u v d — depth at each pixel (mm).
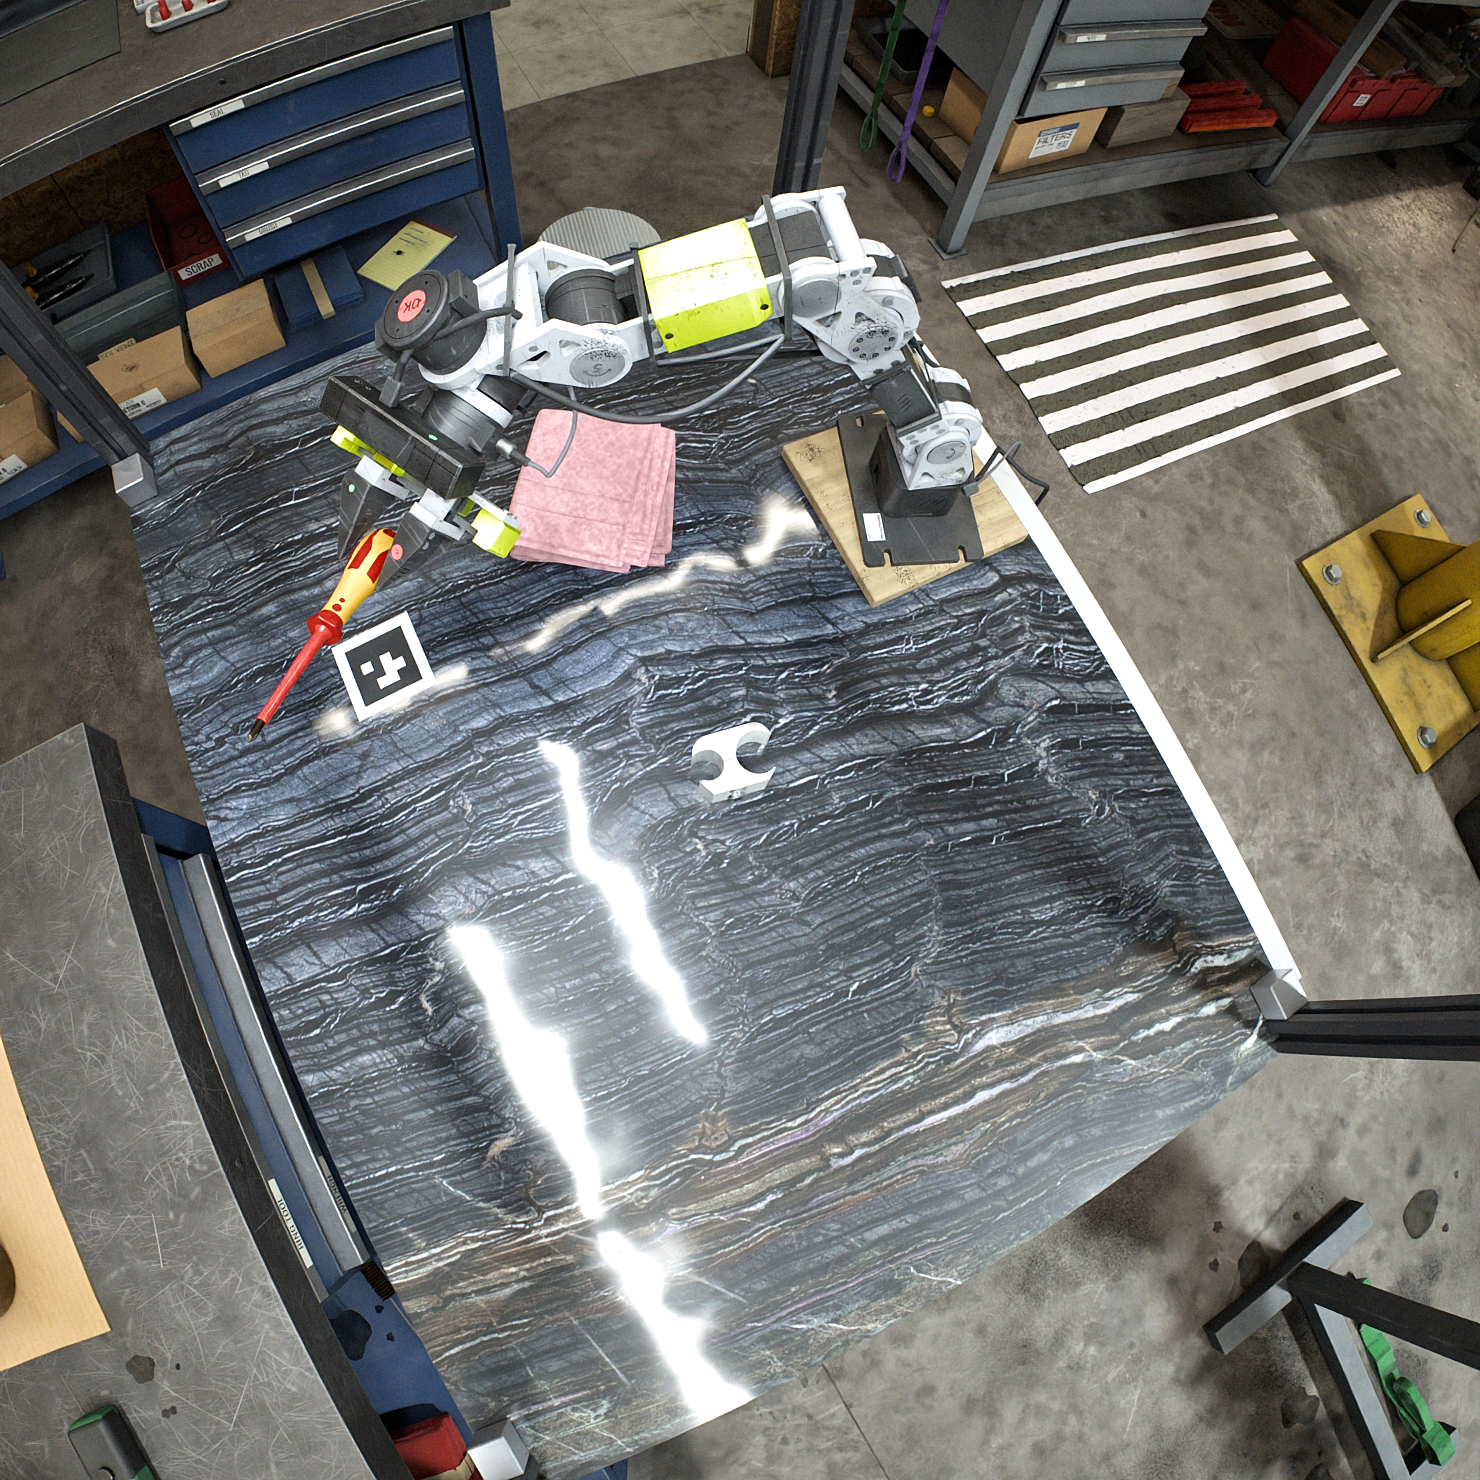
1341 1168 1515
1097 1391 1355
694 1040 744
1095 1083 758
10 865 650
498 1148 699
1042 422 1978
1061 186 2043
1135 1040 773
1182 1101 758
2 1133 577
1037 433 1970
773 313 562
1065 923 802
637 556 859
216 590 826
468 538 866
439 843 774
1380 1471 1236
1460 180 2667
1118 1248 1445
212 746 778
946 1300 1399
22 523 1682
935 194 2198
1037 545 926
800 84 846
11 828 660
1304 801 1754
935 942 787
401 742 798
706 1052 741
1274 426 2072
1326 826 1742
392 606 837
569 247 1679
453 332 508
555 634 843
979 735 851
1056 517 1903
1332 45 2146
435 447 519
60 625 1621
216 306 1558
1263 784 1757
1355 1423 1285
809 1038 752
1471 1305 1427
